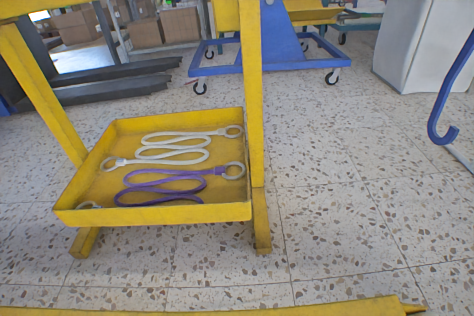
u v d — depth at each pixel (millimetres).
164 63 1587
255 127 573
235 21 1132
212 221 515
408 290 478
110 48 1794
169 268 575
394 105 1094
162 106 1268
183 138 762
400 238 576
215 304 501
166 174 649
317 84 1327
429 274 497
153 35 1851
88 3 3116
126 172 669
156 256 603
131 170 674
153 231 664
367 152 848
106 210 487
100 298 521
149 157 698
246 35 434
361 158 826
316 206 687
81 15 1813
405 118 1001
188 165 671
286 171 810
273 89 1311
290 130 993
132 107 1299
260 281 534
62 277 565
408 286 484
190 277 554
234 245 614
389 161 800
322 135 950
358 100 1154
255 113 548
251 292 516
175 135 794
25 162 985
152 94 1409
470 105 1049
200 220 512
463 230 568
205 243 625
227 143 735
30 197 806
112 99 1340
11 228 698
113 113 1268
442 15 946
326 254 569
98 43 1846
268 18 1074
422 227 591
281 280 532
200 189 587
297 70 1512
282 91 1284
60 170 917
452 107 1046
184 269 571
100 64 2112
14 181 886
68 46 1947
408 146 853
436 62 1070
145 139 786
